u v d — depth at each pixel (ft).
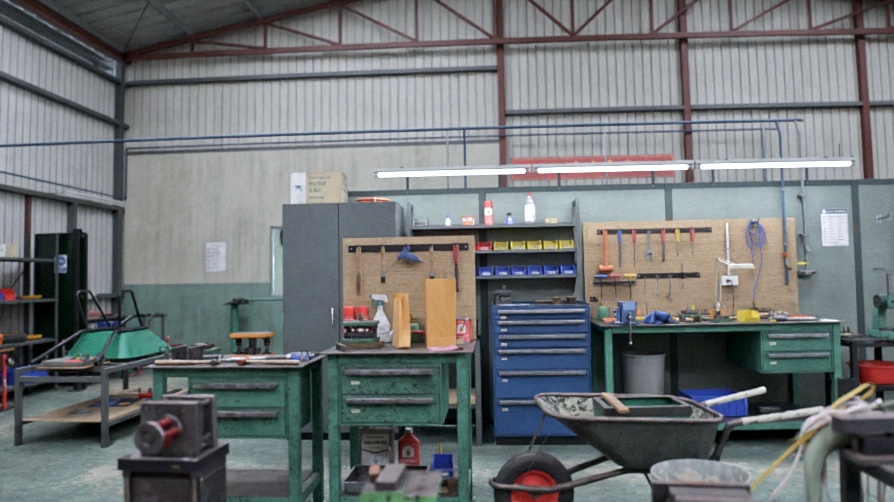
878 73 29.526
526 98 30.454
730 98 29.875
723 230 17.024
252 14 30.824
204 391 10.287
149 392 19.304
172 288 30.651
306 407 11.218
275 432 10.183
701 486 6.644
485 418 17.213
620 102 30.179
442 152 30.218
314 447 11.463
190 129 31.434
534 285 17.332
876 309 15.243
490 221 17.049
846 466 7.143
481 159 30.090
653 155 29.939
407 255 11.751
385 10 31.103
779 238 16.924
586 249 17.216
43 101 25.724
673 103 30.024
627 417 9.097
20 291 24.243
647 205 17.265
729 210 17.126
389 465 6.743
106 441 15.465
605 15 30.480
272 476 11.192
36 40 24.982
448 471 10.177
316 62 31.164
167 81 31.230
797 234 16.984
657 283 16.887
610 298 17.108
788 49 29.844
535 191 17.459
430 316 10.678
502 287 16.822
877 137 29.374
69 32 27.290
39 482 12.662
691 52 30.102
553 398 10.966
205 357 11.449
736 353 16.154
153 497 7.086
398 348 10.569
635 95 30.168
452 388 17.315
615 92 30.218
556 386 15.200
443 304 10.727
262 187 30.650
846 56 29.658
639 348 17.075
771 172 29.636
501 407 15.251
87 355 16.580
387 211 16.166
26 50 24.734
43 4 25.315
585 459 13.947
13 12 25.098
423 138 30.157
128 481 7.049
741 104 29.502
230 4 29.575
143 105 31.584
